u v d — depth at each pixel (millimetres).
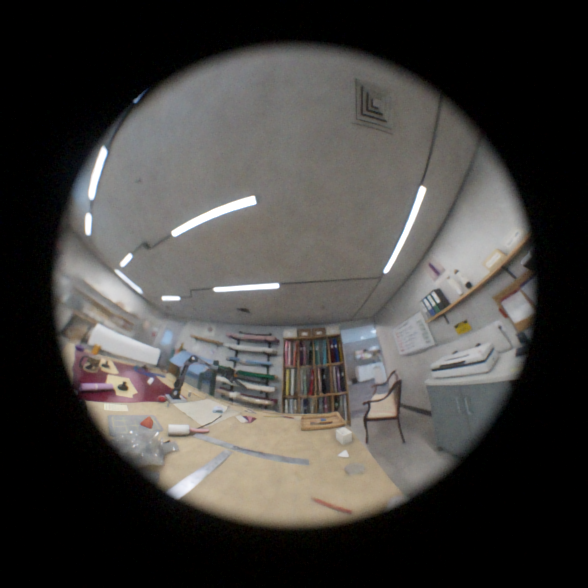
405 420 571
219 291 1735
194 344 2499
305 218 893
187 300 2065
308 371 2045
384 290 1733
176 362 1566
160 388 356
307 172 585
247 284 1584
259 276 1463
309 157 494
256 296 1830
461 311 476
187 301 2106
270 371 2116
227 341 2625
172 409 239
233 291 1728
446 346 592
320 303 2005
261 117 251
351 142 366
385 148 330
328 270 1383
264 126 305
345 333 3880
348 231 964
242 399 1418
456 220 421
